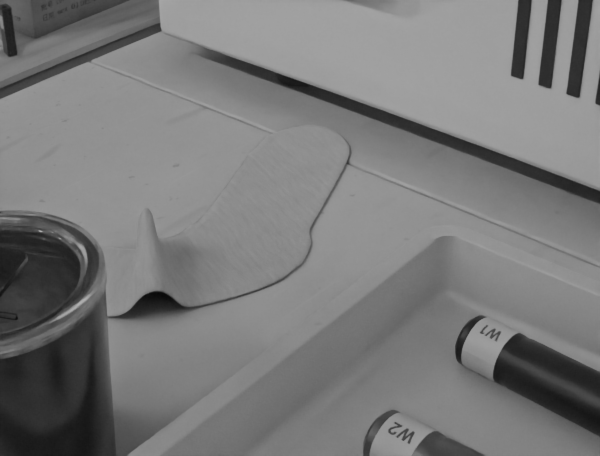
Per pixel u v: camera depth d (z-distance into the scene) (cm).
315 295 53.6
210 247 57.0
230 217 59.5
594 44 53.4
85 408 37.9
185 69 77.4
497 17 56.8
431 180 63.5
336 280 54.7
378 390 46.9
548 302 48.9
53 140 68.1
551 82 56.3
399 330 50.1
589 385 43.1
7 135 68.8
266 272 55.0
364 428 44.8
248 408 42.2
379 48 63.5
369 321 48.0
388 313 49.1
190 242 57.4
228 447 41.9
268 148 66.5
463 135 62.2
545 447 43.6
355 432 44.6
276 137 67.7
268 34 69.3
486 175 64.0
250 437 42.9
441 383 47.2
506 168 64.8
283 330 51.2
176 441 39.2
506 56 57.5
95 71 77.3
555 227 59.0
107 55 79.9
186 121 70.2
